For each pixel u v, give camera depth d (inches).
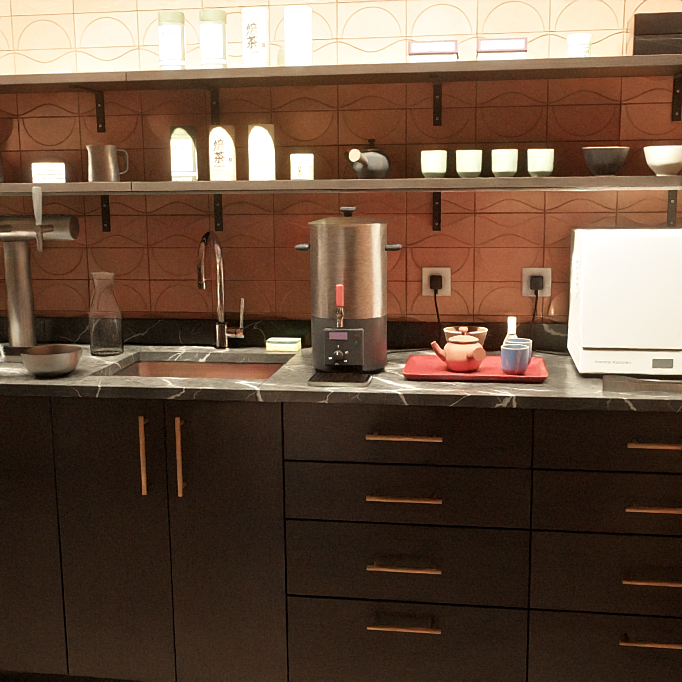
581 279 90.95
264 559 91.56
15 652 97.65
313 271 93.60
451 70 94.77
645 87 101.05
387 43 104.41
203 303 112.78
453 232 106.80
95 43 109.48
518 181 95.59
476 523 87.64
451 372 93.75
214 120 108.49
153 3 107.66
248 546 91.59
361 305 92.09
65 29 109.75
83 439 92.38
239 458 90.19
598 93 101.89
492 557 87.96
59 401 92.09
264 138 101.87
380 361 94.44
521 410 85.20
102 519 93.53
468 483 87.11
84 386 90.56
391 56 104.58
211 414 89.87
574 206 104.27
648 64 91.82
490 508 87.19
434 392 85.89
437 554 88.75
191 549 92.58
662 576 85.78
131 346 112.46
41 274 115.36
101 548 94.09
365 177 102.41
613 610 87.02
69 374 95.96
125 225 112.64
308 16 97.22
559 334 106.27
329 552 90.39
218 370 107.78
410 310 109.06
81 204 113.05
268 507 90.58
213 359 107.98
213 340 112.71
